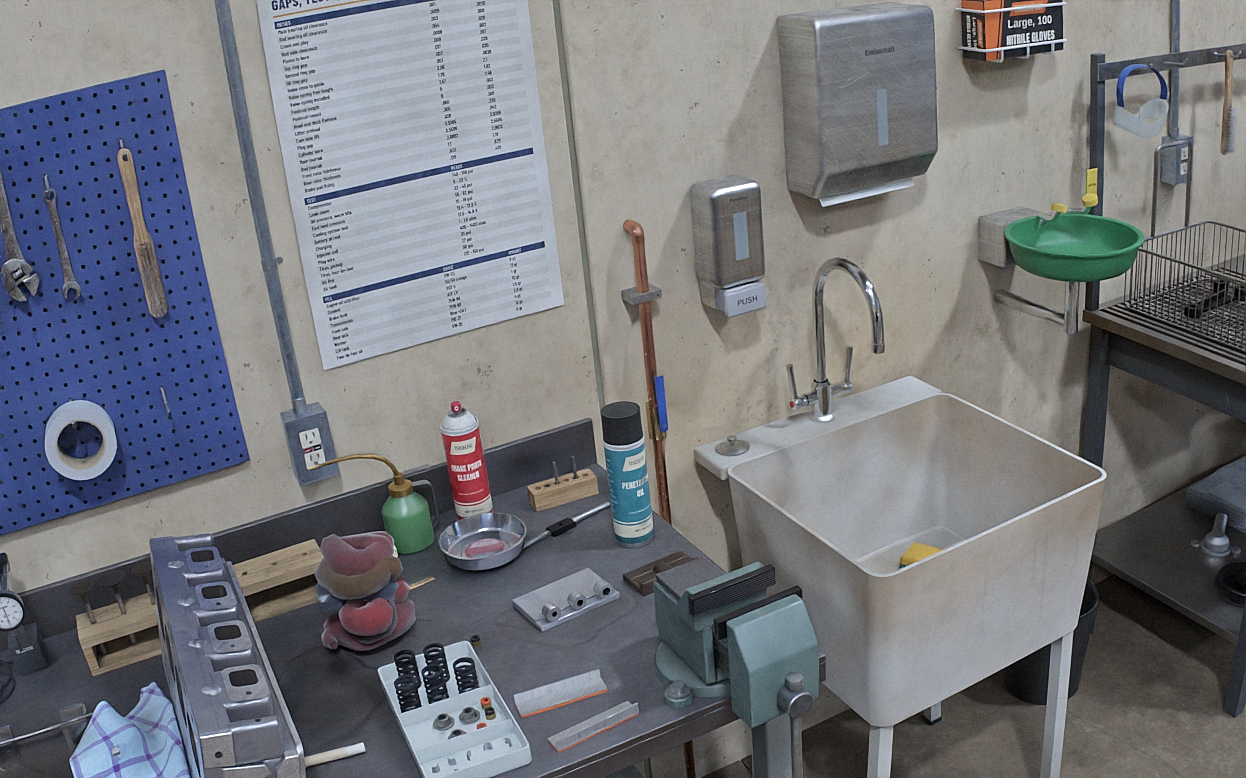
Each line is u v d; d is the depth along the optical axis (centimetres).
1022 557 201.0
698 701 155.0
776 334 236.8
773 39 214.5
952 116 240.9
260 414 190.9
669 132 210.6
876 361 252.1
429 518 198.4
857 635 196.0
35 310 165.1
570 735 147.9
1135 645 292.9
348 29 177.1
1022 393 278.7
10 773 148.3
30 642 169.7
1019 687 278.4
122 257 169.4
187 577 156.3
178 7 163.5
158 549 162.1
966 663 204.9
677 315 224.1
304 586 188.4
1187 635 293.3
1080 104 258.3
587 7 195.3
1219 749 252.0
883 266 244.6
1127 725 265.2
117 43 160.9
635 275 216.9
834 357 246.0
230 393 184.8
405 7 180.2
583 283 212.4
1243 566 275.8
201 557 163.5
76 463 171.8
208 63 168.6
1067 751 260.4
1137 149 272.6
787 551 209.8
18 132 157.7
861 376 251.4
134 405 177.5
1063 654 223.0
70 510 177.2
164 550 162.0
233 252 180.1
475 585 186.6
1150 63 257.2
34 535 177.6
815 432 234.0
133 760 148.4
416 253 194.9
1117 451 305.7
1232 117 287.9
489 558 187.2
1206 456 329.7
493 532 199.3
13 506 172.2
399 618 171.2
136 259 170.6
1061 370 283.3
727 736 267.8
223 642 140.8
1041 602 209.6
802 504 235.2
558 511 206.4
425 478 205.8
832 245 236.4
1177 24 263.6
